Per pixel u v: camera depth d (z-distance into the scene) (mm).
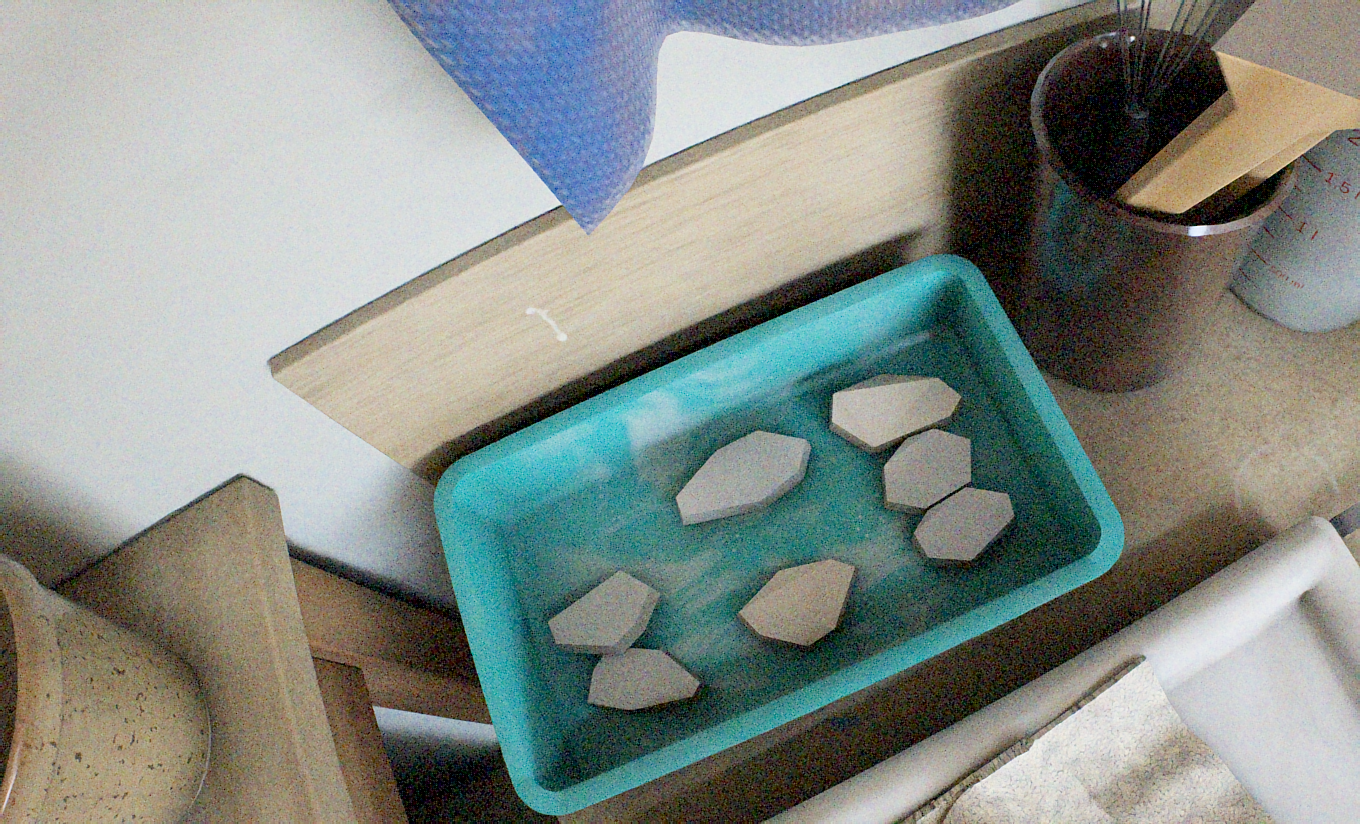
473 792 1027
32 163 187
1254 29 173
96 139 196
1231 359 490
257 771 310
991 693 425
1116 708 372
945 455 455
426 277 327
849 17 242
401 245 310
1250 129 228
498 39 180
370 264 308
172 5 181
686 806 404
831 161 384
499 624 396
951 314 478
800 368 467
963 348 484
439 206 304
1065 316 418
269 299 291
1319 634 399
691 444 469
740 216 387
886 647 429
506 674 379
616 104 225
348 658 434
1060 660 430
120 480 316
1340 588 387
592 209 246
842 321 447
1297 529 403
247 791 307
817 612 426
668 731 414
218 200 243
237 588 339
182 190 230
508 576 431
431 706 569
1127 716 376
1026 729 366
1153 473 465
